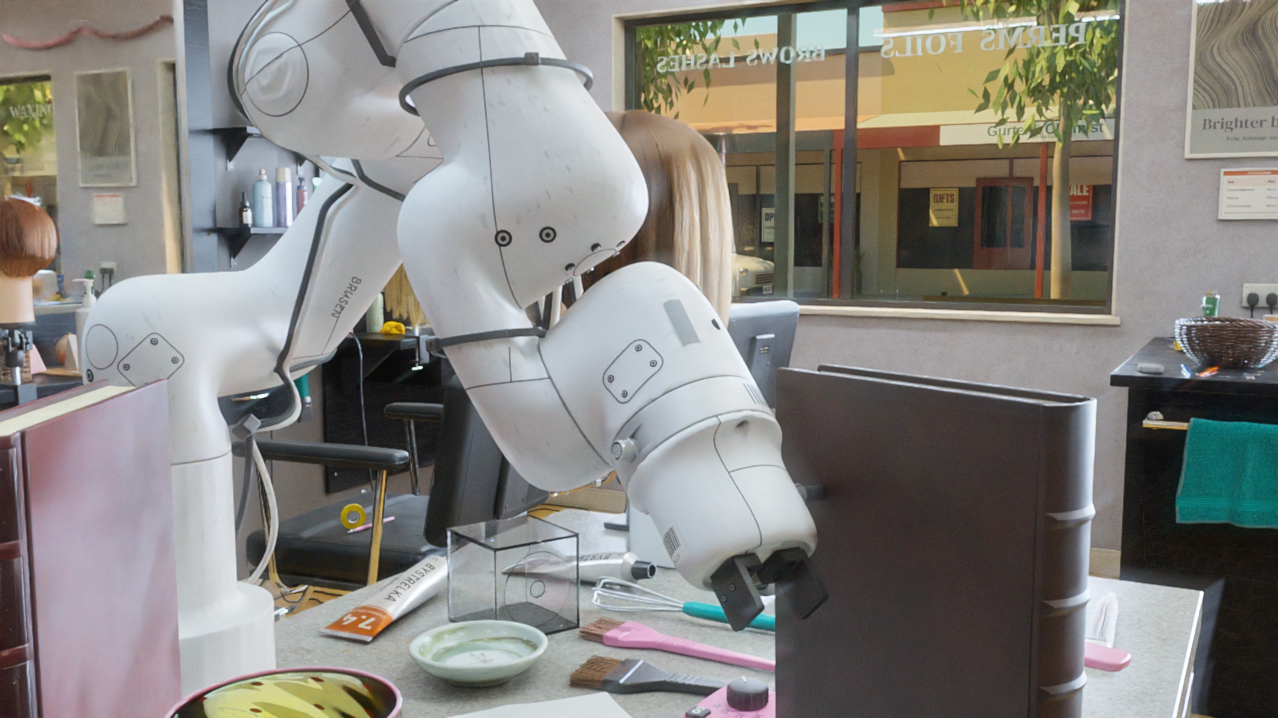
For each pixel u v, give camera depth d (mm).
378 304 4183
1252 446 2784
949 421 510
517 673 811
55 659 446
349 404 4195
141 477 536
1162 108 3963
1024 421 479
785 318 3876
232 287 744
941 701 525
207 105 3573
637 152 1109
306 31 607
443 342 560
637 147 1117
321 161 692
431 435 4615
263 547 2597
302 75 606
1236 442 2804
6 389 2705
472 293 558
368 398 4282
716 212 1157
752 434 533
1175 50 3927
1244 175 3854
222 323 720
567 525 1256
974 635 507
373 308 4178
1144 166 4007
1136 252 4045
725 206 1195
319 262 728
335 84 608
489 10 570
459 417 2379
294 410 764
